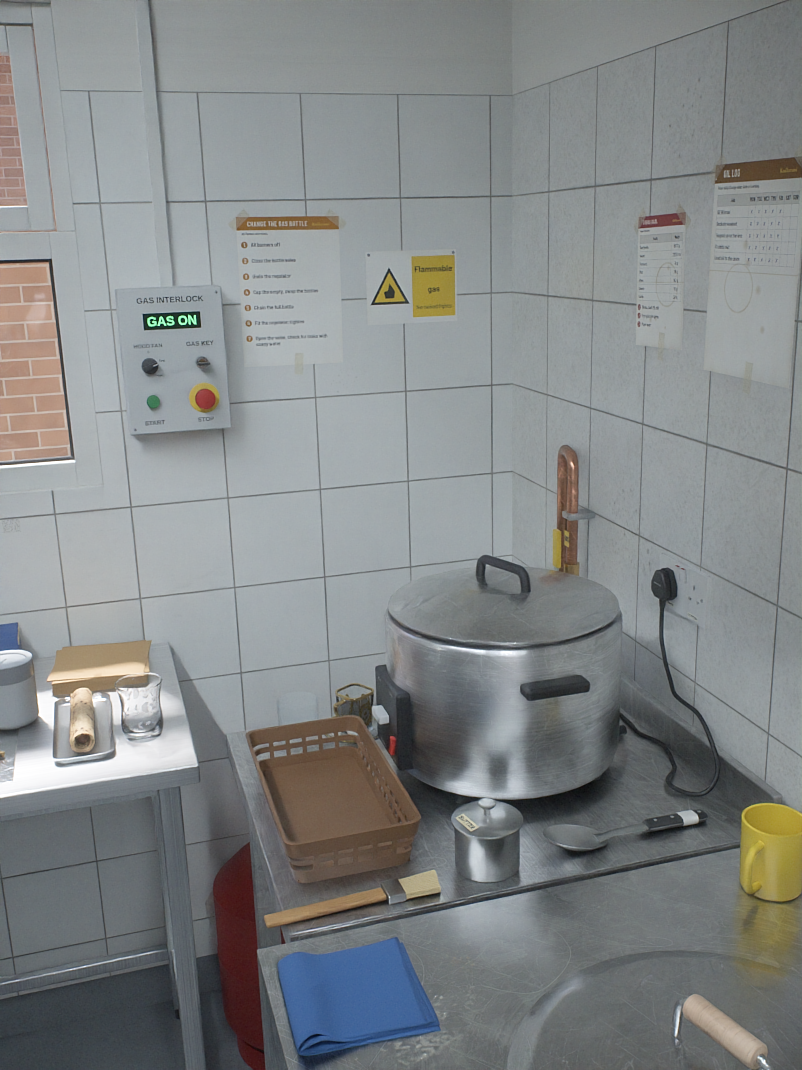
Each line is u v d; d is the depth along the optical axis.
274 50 2.062
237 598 2.318
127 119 2.016
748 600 1.588
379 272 2.227
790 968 1.196
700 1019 1.015
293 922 1.364
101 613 2.239
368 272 2.221
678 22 1.609
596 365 1.979
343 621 2.405
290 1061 1.081
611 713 1.648
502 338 2.346
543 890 1.349
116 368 2.124
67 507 2.164
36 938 2.381
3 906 2.340
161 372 2.084
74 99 1.982
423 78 2.157
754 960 1.210
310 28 2.071
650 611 1.880
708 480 1.658
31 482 2.153
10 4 1.933
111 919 2.423
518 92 2.188
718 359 1.595
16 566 2.164
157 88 2.019
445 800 1.649
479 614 1.596
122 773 1.720
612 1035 1.072
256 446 2.246
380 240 2.213
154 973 2.489
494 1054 1.082
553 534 2.061
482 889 1.422
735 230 1.522
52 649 2.228
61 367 2.135
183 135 2.052
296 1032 1.102
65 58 1.961
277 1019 1.139
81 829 2.348
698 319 1.638
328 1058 1.083
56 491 2.150
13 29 1.950
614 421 1.934
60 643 2.230
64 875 2.363
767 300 1.469
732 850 1.424
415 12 2.121
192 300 2.067
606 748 1.651
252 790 1.695
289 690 2.409
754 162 1.465
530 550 2.379
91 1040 2.400
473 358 2.338
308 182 2.142
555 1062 1.046
